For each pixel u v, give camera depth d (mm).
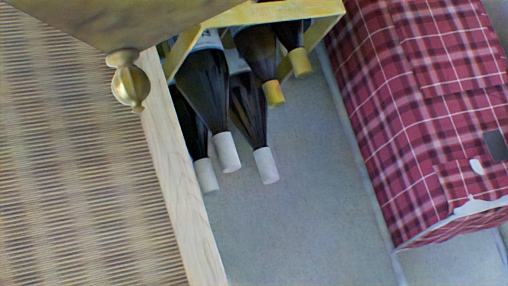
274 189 1884
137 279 1234
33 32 1314
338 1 1589
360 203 1960
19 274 1171
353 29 1797
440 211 1642
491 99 1752
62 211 1227
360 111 1815
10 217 1195
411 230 1726
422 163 1666
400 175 1729
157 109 1352
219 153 1609
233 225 1812
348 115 1876
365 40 1763
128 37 161
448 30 1767
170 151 1334
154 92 1361
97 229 1238
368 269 1903
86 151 1276
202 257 1289
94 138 1288
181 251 1279
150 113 1345
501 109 1751
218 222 1801
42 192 1226
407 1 1762
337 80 1889
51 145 1258
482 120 1727
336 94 1918
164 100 1363
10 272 1167
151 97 1356
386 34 1735
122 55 164
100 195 1259
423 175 1666
